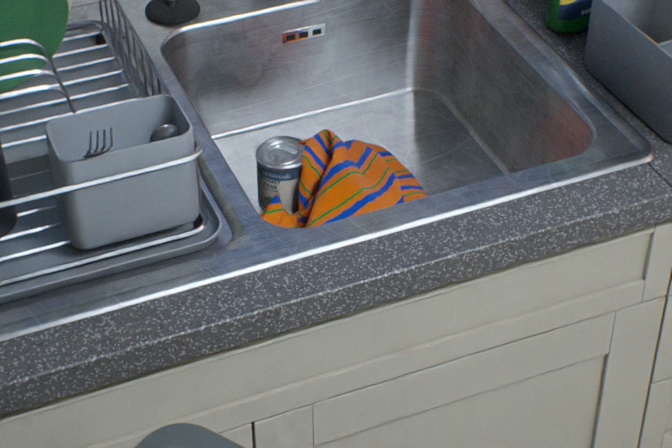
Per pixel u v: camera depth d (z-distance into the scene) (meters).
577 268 1.501
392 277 1.351
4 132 1.530
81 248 1.341
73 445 1.363
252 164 1.751
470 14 1.746
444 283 1.386
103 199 1.312
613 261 1.517
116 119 1.352
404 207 1.422
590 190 1.444
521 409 1.613
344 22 1.780
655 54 1.476
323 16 1.763
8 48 1.538
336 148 1.638
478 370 1.530
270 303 1.316
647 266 1.537
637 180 1.455
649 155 1.483
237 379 1.398
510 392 1.586
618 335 1.590
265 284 1.337
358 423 1.505
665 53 1.459
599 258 1.505
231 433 1.434
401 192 1.644
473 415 1.585
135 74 1.602
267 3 1.740
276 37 1.753
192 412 1.401
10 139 1.520
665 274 1.555
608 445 1.715
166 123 1.376
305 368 1.428
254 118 1.805
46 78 1.611
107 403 1.347
